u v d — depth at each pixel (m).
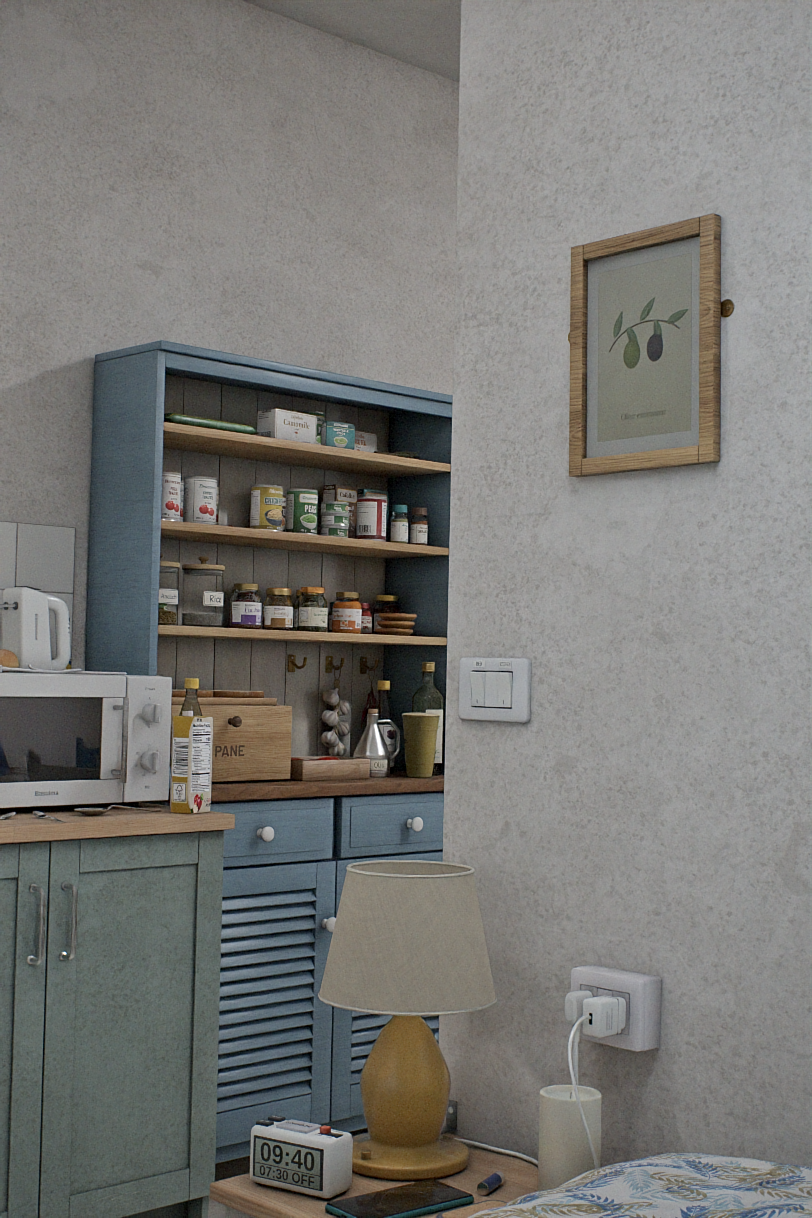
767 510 1.799
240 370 3.753
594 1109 1.803
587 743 1.967
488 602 2.093
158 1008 3.173
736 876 1.808
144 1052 3.149
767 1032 1.771
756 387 1.817
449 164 4.611
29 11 3.682
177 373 3.884
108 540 3.700
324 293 4.281
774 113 1.815
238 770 3.718
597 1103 1.807
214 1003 3.258
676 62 1.916
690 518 1.873
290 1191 1.831
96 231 3.798
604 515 1.963
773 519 1.793
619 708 1.935
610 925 1.930
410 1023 1.938
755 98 1.834
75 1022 3.043
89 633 3.738
